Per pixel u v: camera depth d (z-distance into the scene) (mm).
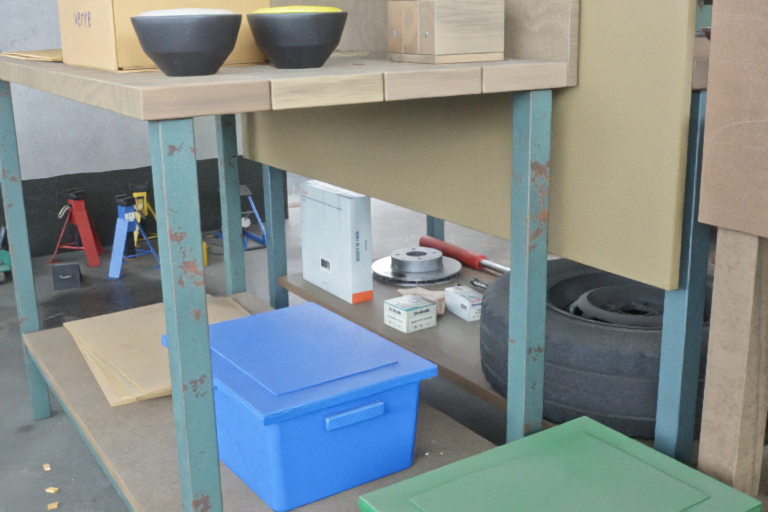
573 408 1448
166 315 1030
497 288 1680
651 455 1165
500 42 1253
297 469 1275
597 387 1413
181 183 974
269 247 2374
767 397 1155
